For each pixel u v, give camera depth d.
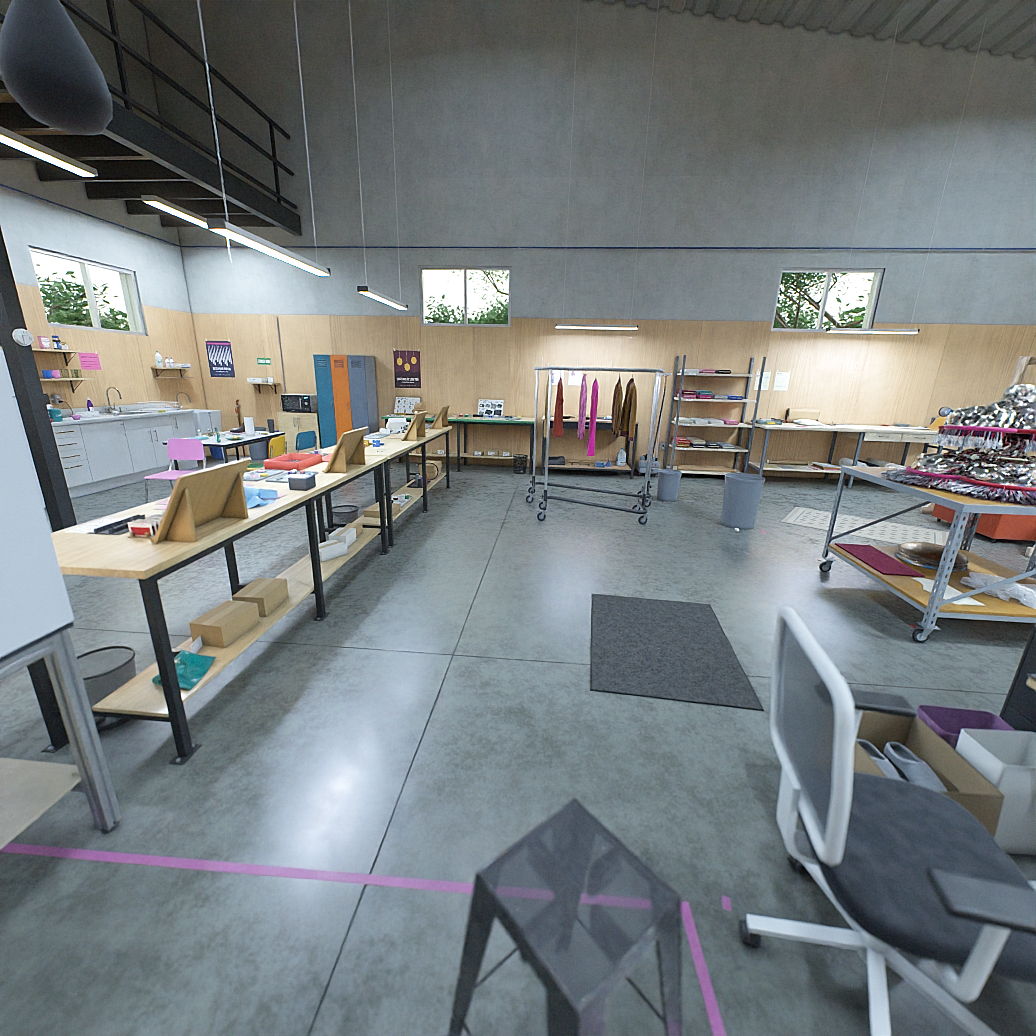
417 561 4.072
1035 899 0.844
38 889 1.462
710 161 6.871
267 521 2.457
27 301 5.632
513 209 7.268
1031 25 5.740
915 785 1.337
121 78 4.526
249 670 2.547
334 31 6.825
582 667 2.643
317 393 7.877
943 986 1.278
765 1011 1.219
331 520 4.381
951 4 5.689
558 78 6.749
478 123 6.990
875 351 7.374
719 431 7.922
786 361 7.526
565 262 6.865
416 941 1.351
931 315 7.178
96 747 1.572
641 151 6.910
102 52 6.398
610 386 7.871
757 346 7.502
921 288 7.089
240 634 2.460
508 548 4.427
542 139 6.976
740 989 1.262
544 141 6.981
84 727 1.527
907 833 1.200
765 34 6.408
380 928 1.381
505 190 7.205
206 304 8.084
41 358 5.814
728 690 2.465
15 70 1.993
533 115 6.901
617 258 7.333
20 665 1.333
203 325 8.178
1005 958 0.942
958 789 1.661
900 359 7.375
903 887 1.071
